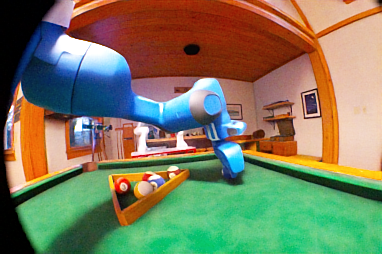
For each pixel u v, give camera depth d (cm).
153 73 258.2
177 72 277.1
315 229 13.6
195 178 48.0
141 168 64.8
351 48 85.2
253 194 31.4
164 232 17.6
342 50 102.6
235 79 345.4
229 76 328.5
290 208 21.9
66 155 89.8
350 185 17.9
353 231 8.6
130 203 26.4
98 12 43.8
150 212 23.7
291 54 196.9
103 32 85.2
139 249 12.4
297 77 213.4
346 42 88.4
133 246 12.7
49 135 58.2
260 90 339.3
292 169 37.1
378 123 76.8
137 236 15.2
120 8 55.7
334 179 22.5
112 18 70.8
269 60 234.4
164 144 235.3
